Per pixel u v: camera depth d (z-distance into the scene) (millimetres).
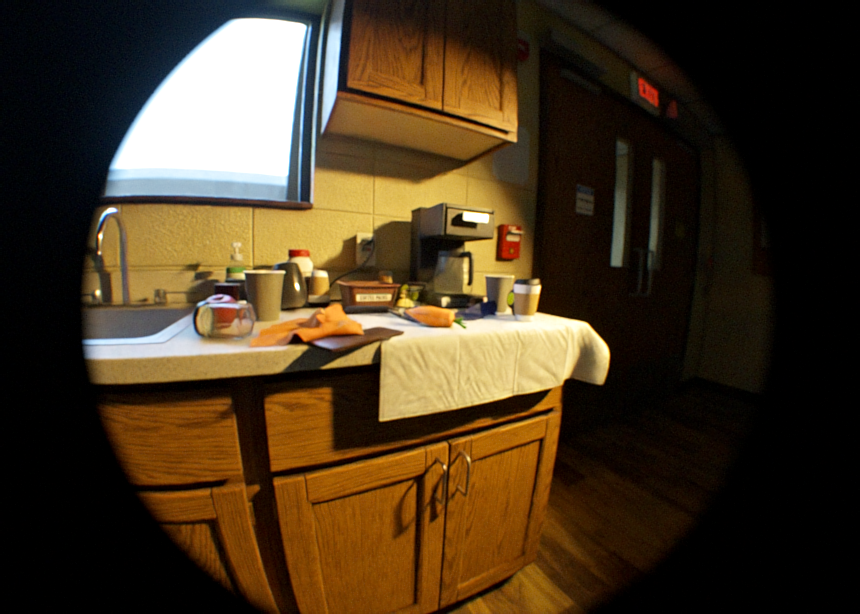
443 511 670
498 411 700
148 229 809
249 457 490
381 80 751
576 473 1502
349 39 708
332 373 531
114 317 683
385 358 518
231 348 436
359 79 726
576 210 1597
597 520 1172
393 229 1159
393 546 633
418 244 1063
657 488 1336
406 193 1162
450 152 1160
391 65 763
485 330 629
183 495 427
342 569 584
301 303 803
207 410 434
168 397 407
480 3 848
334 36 796
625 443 1769
